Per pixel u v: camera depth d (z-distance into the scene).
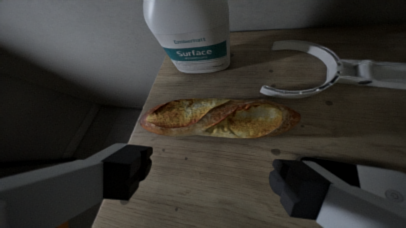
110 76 0.652
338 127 0.181
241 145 0.192
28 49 0.502
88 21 0.334
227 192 0.170
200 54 0.204
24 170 0.951
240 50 0.270
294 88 0.216
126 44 0.402
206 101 0.194
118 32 0.358
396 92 0.188
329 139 0.177
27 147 0.951
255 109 0.167
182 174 0.188
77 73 0.667
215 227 0.157
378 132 0.171
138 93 0.862
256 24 0.284
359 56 0.221
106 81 0.725
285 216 0.151
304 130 0.187
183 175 0.188
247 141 0.193
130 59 0.480
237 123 0.168
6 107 0.844
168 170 0.194
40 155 1.021
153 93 0.260
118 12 0.298
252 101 0.178
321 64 0.226
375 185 0.140
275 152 0.181
